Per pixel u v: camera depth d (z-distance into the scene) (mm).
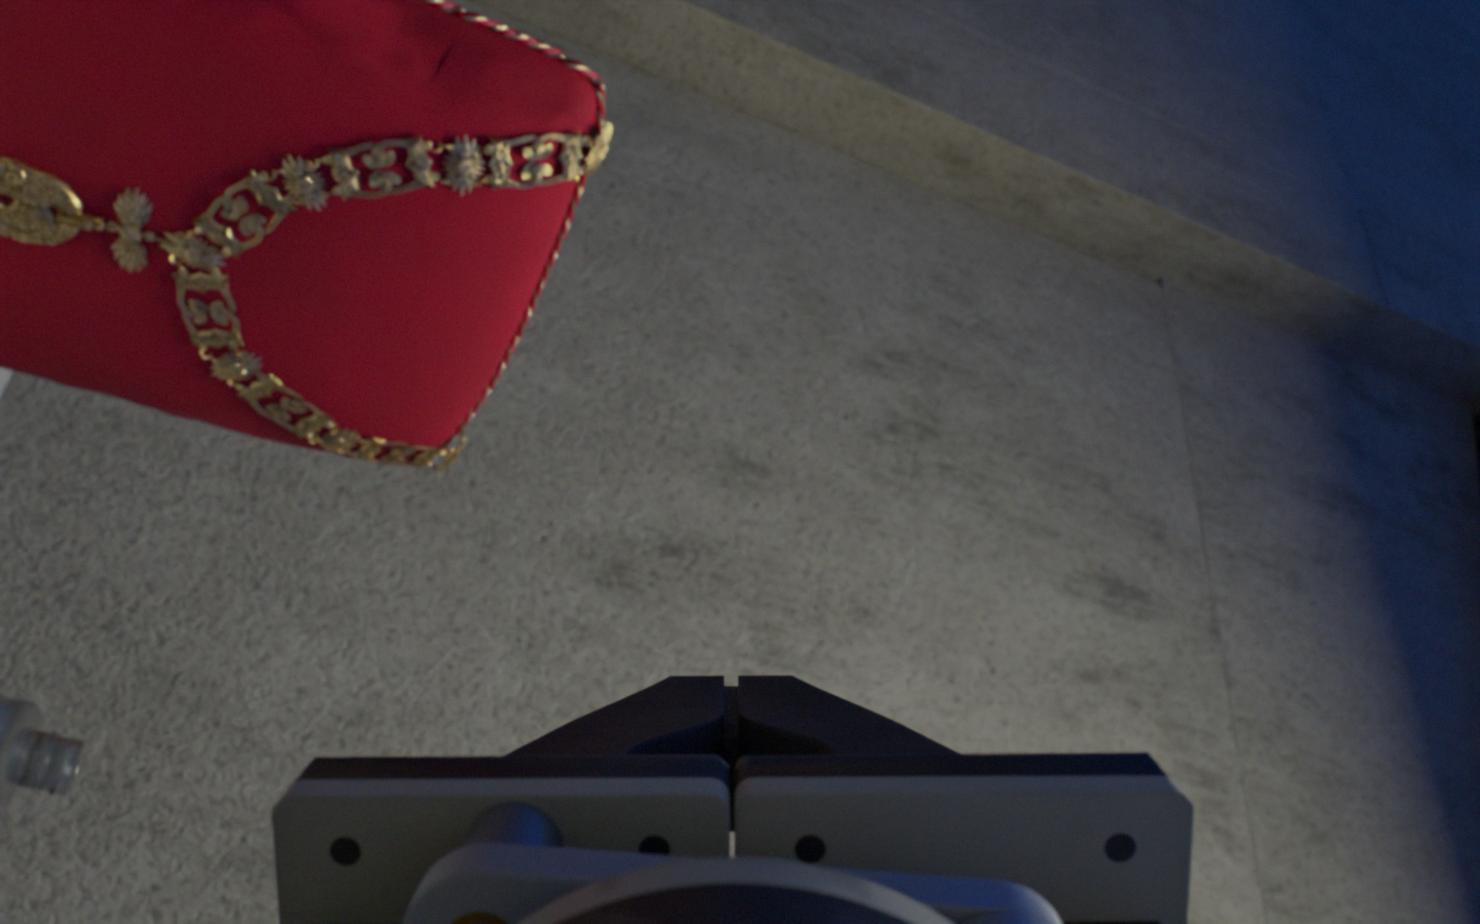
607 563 1766
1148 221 2566
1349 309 2716
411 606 1615
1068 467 2257
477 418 1803
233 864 1377
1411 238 2905
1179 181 2619
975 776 126
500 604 1667
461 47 642
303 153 650
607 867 107
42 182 648
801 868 98
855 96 2381
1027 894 109
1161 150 2655
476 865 106
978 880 110
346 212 672
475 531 1708
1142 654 2093
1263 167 2795
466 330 738
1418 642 2403
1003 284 2454
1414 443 2751
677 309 2070
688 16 2273
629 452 1881
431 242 690
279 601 1549
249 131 641
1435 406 2864
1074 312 2499
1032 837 123
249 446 1638
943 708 1872
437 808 123
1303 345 2773
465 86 646
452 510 1710
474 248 699
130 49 614
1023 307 2442
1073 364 2414
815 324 2183
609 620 1721
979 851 123
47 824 1325
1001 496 2151
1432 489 2687
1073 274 2563
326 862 124
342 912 124
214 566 1539
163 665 1455
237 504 1591
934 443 2151
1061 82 2633
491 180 671
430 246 691
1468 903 2102
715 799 122
